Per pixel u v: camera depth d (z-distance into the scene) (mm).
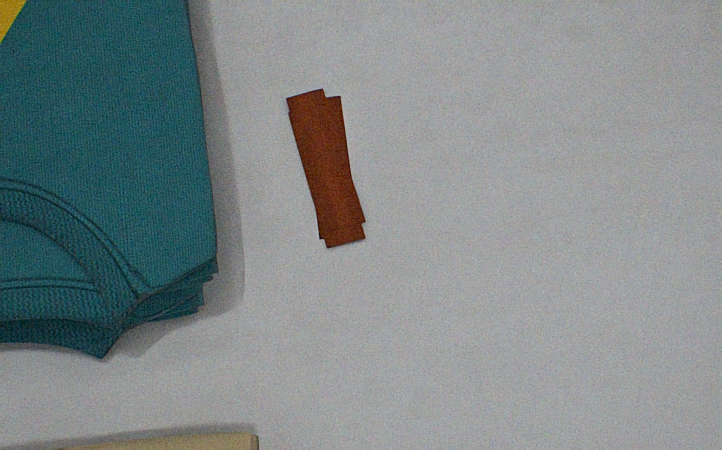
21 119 1059
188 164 1043
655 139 1090
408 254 1061
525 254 1060
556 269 1056
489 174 1082
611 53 1114
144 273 1023
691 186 1077
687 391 1025
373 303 1049
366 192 1078
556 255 1060
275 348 1038
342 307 1048
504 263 1058
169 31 1075
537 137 1091
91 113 1061
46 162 1047
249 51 1118
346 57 1115
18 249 1036
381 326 1043
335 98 1103
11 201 1039
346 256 1061
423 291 1052
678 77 1107
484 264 1058
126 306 1018
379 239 1065
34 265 1031
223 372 1033
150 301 1038
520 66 1111
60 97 1065
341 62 1114
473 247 1063
